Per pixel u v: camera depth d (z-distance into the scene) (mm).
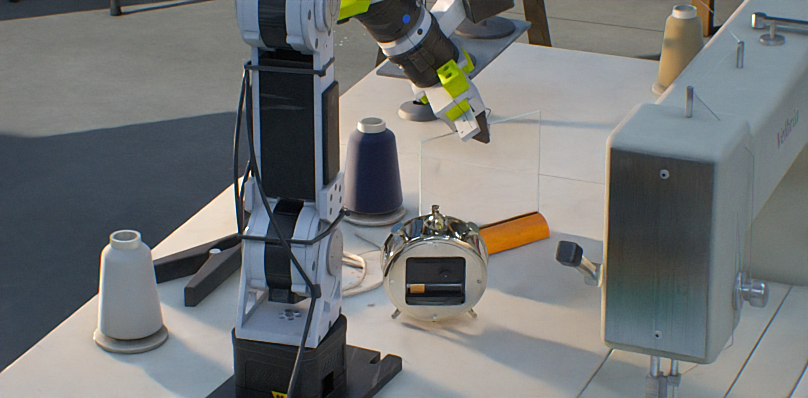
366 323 2271
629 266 1972
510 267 2388
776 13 2266
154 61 5229
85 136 4812
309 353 2049
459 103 2276
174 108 4957
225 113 4927
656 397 2067
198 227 2487
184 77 5132
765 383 2150
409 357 2204
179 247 2440
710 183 1915
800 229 2319
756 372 2171
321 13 1963
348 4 2217
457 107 2279
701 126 1955
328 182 2040
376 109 2807
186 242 2451
